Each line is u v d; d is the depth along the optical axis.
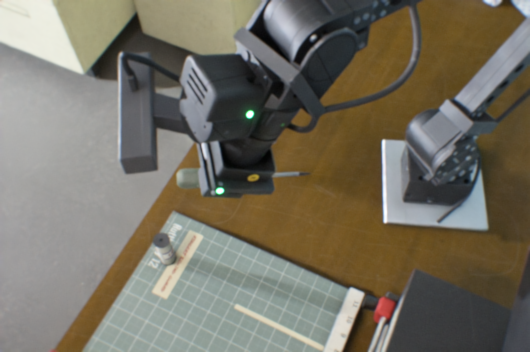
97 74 2.092
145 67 0.567
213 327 0.861
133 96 0.549
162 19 2.062
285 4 0.492
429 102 1.113
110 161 1.928
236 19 1.928
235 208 0.997
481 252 0.954
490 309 0.705
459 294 0.714
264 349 0.844
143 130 0.528
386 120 1.092
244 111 0.510
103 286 0.927
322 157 1.050
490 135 1.073
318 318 0.867
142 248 0.960
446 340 0.686
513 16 1.225
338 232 0.972
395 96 1.122
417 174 0.943
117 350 0.846
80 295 1.693
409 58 1.171
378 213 0.991
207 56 0.505
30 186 1.881
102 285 0.928
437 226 0.972
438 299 0.711
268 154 0.625
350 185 1.019
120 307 0.878
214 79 0.487
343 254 0.952
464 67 1.157
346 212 0.992
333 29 0.483
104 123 2.009
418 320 0.698
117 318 0.870
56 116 2.024
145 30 2.160
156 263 0.914
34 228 1.804
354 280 0.929
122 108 0.541
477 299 0.711
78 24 1.871
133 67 0.567
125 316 0.871
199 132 0.522
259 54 0.499
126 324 0.865
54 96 2.069
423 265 0.942
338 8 0.480
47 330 1.643
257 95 0.504
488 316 0.701
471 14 1.231
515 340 0.556
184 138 1.975
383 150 1.048
